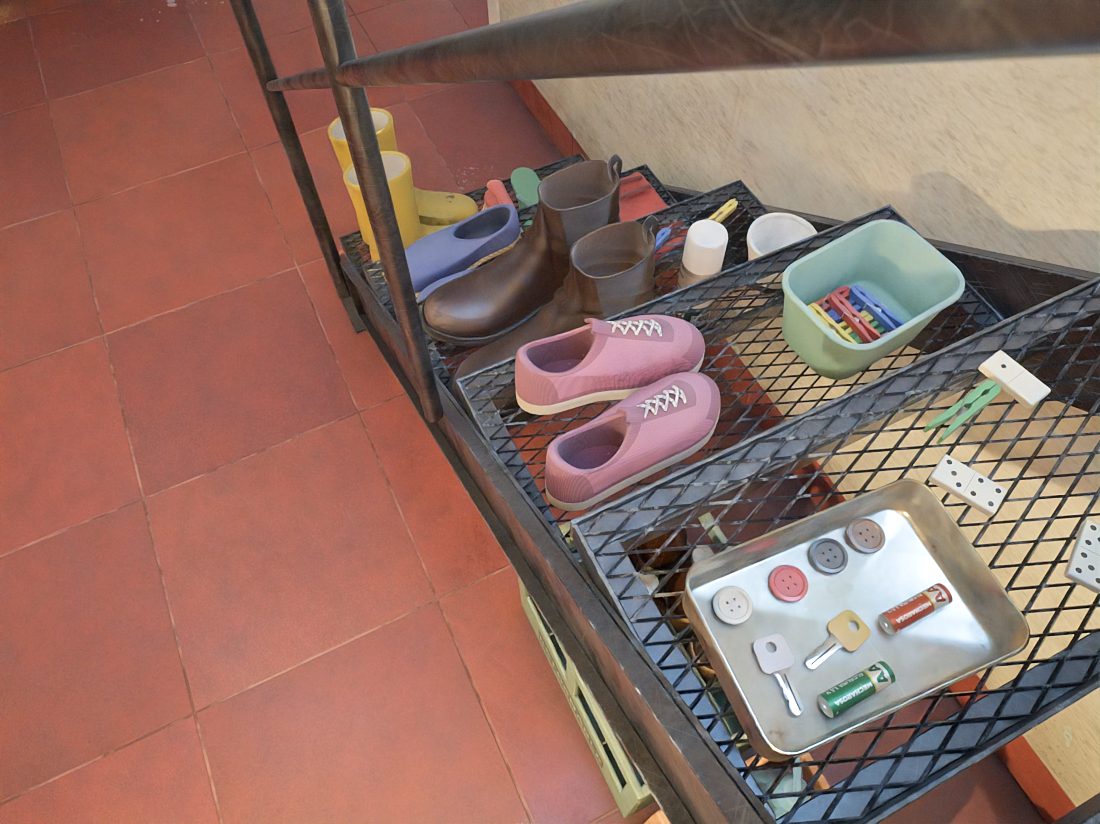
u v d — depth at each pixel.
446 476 1.621
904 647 0.526
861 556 0.560
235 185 2.068
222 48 2.371
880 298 0.910
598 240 0.990
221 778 1.332
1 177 2.095
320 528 1.565
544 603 0.796
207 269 1.919
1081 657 0.525
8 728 1.378
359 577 1.512
